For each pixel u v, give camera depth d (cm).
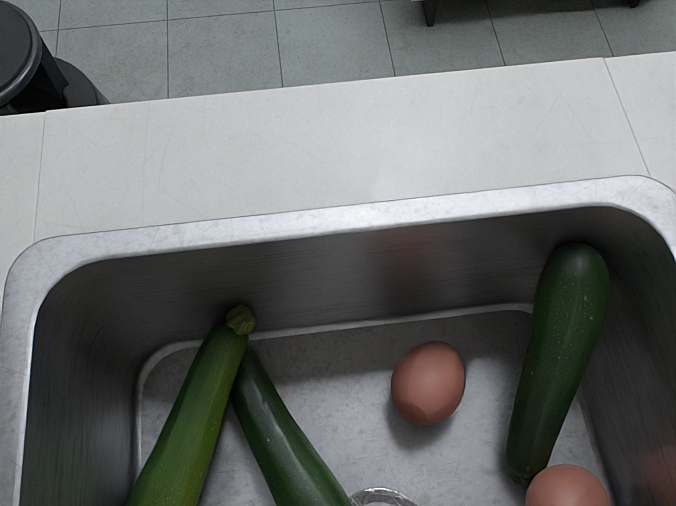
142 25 166.9
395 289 48.8
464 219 39.6
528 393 44.7
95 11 169.0
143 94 157.1
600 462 49.3
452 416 51.0
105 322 44.4
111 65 161.1
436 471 49.1
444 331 54.0
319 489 44.0
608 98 43.8
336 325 54.1
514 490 48.6
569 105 43.5
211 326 51.1
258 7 169.9
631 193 40.3
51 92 131.4
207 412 45.5
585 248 43.3
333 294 48.2
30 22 112.9
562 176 41.0
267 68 160.8
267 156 41.6
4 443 33.5
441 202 40.0
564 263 43.1
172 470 44.1
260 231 39.0
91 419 42.7
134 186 40.6
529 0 171.3
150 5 170.0
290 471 44.6
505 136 42.4
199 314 48.4
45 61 122.4
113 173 41.0
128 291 42.9
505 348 53.4
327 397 51.6
